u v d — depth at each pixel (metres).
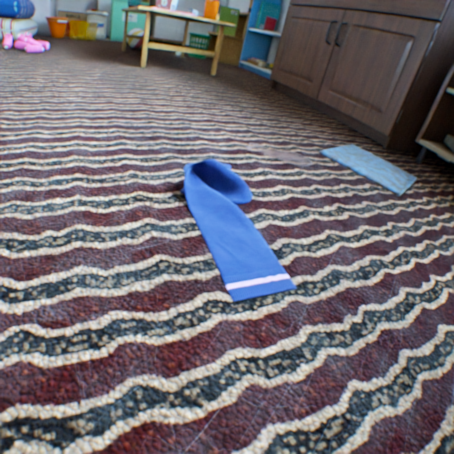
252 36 2.157
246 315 0.284
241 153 0.634
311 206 0.502
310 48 1.260
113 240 0.329
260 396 0.219
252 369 0.238
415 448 0.198
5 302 0.229
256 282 0.322
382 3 0.893
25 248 0.286
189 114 0.805
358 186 0.633
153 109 0.782
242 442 0.187
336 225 0.467
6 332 0.208
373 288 0.357
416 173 0.862
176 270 0.314
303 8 1.251
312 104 1.374
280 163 0.635
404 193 0.676
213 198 0.431
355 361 0.262
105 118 0.655
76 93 0.798
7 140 0.475
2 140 0.472
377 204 0.577
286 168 0.619
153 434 0.179
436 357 0.281
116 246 0.322
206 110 0.878
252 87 1.469
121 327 0.243
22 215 0.326
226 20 2.236
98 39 2.560
